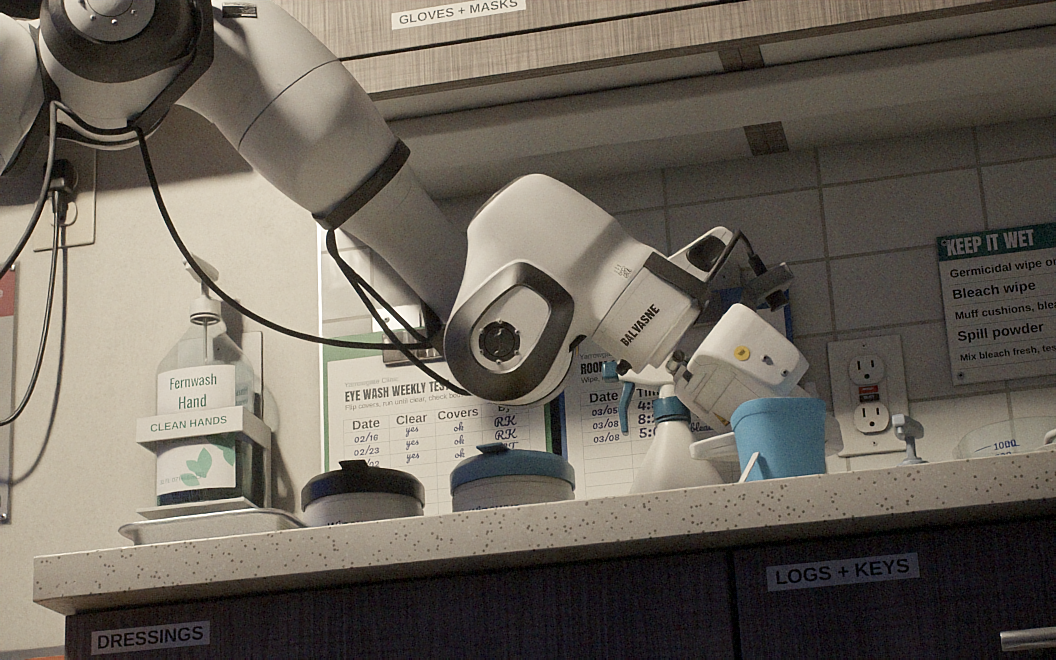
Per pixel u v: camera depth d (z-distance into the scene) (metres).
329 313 2.143
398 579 1.407
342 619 1.401
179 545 1.409
